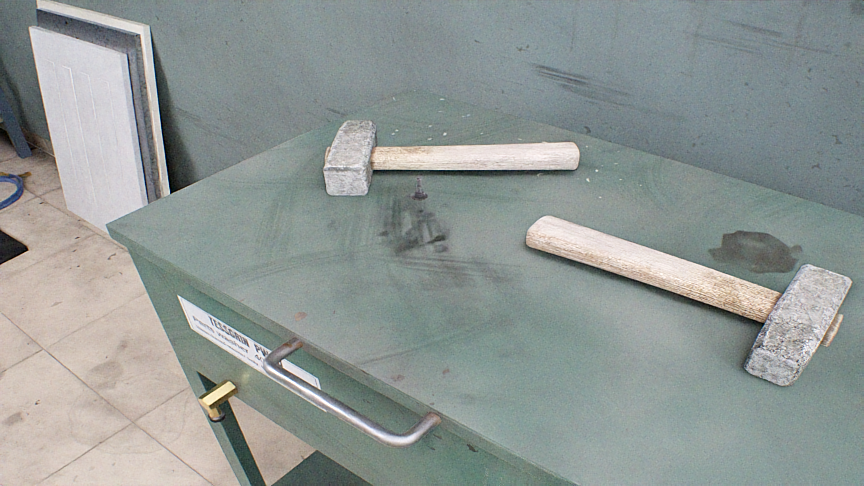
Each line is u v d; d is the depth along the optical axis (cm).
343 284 61.9
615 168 79.0
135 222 70.7
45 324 179.3
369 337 56.1
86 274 197.8
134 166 184.9
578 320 57.6
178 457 144.0
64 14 180.6
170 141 191.5
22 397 157.3
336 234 68.5
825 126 82.6
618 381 51.7
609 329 56.6
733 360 53.3
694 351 54.2
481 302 59.7
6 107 245.1
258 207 72.8
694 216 70.6
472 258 65.0
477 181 76.8
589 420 48.6
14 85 244.7
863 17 72.6
